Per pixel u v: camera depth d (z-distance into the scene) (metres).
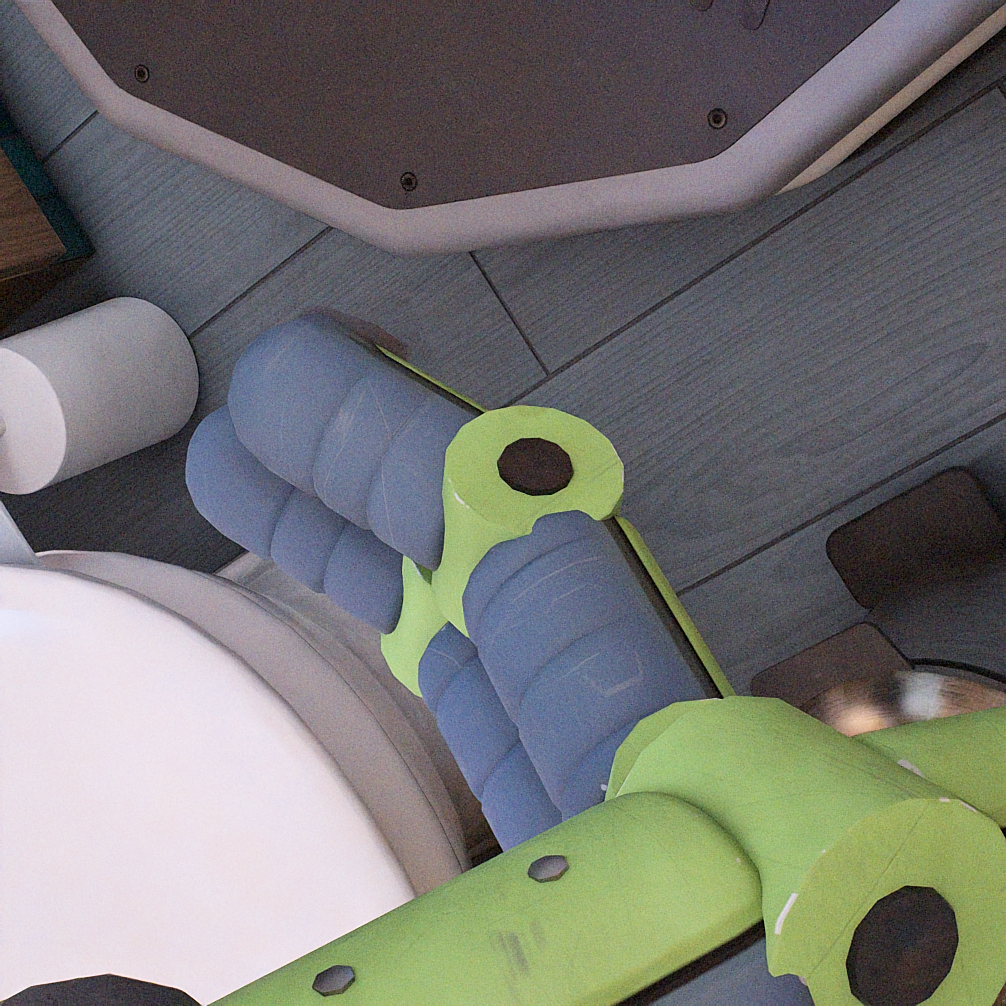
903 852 0.094
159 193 1.190
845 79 0.719
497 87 0.783
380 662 0.971
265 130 0.838
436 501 0.145
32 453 1.112
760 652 1.098
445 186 0.807
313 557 0.166
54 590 0.720
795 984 0.093
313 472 0.151
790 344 1.035
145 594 0.766
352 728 0.759
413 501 0.146
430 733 0.971
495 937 0.091
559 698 0.132
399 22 0.794
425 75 0.796
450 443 0.145
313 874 0.696
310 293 1.162
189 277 1.199
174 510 1.259
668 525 1.100
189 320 1.208
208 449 0.169
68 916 0.753
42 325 1.158
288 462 0.152
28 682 0.729
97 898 0.743
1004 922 0.099
